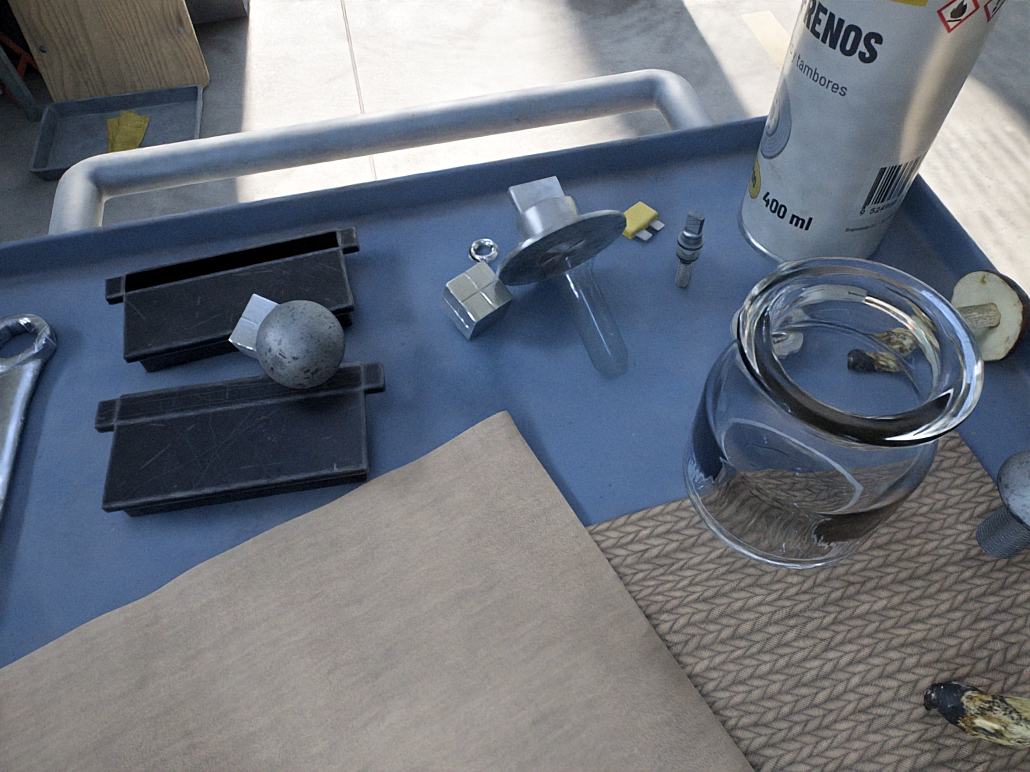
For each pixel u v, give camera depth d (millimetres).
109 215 1629
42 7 1713
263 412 266
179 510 262
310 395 270
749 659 228
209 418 265
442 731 211
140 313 293
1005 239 1552
